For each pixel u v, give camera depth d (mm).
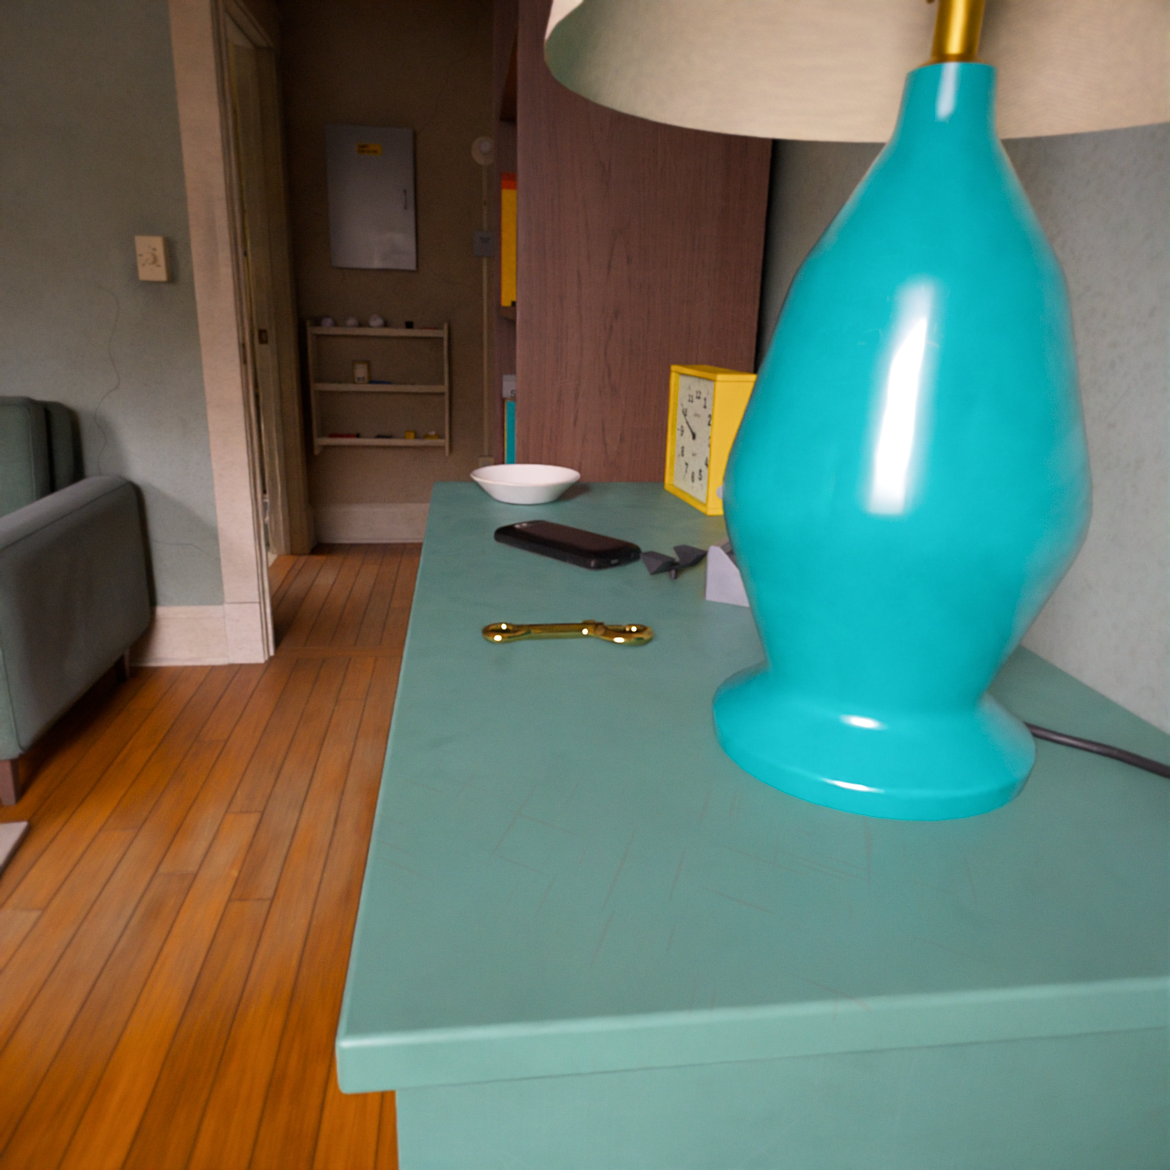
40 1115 1262
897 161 325
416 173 3889
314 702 2581
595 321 995
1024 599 328
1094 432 522
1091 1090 290
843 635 341
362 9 3685
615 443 1038
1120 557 503
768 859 317
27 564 1939
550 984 256
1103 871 316
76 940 1606
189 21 2327
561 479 918
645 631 515
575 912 287
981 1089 284
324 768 2219
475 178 3924
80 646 2197
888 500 310
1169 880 312
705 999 252
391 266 3890
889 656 339
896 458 309
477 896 293
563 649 507
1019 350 306
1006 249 307
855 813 348
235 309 2544
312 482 4221
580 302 987
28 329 2508
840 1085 276
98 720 2436
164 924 1653
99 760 2227
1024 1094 287
